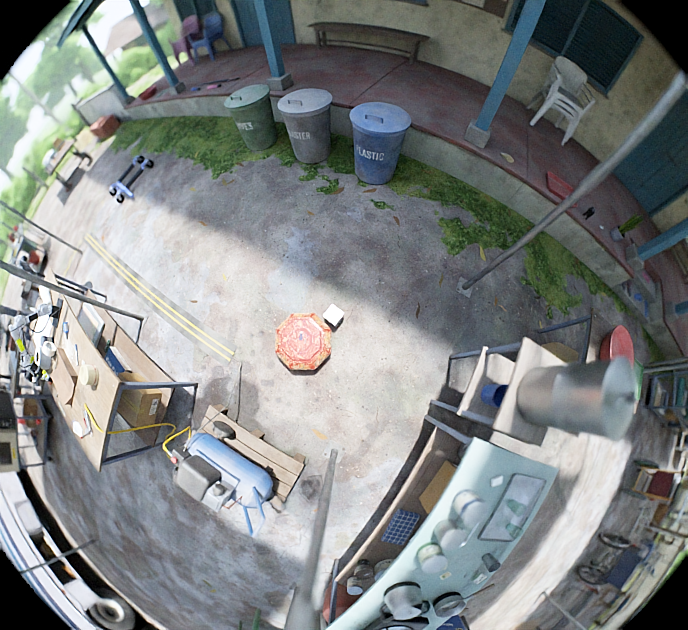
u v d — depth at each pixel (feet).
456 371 5.229
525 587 3.229
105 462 2.500
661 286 4.331
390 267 5.812
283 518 4.463
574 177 5.133
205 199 6.470
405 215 6.156
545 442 4.681
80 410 2.519
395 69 6.335
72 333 2.855
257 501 2.951
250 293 5.716
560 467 4.441
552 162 5.224
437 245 5.946
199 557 3.966
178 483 2.691
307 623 0.699
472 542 2.242
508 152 5.181
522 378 2.517
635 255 3.976
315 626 3.315
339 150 6.778
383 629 1.610
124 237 6.335
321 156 6.431
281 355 4.934
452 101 5.760
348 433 4.969
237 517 4.426
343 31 5.770
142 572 3.377
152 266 5.992
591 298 5.576
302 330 4.975
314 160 6.494
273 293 5.705
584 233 4.959
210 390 5.189
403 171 6.540
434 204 6.249
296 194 6.368
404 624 1.637
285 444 4.916
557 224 5.497
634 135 0.719
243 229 6.141
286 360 4.905
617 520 3.265
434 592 2.004
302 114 4.682
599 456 4.331
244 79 6.428
